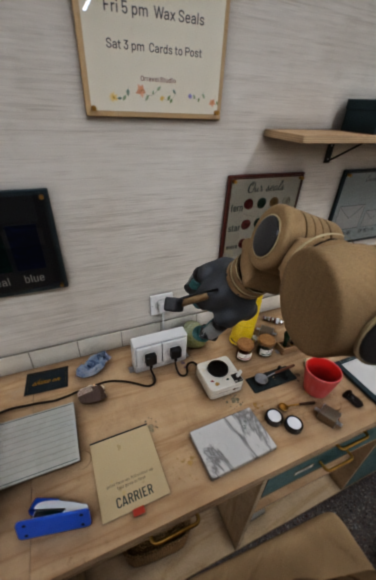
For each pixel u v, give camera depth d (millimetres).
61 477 702
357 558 444
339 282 180
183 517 657
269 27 717
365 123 851
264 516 1310
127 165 758
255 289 344
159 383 947
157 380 956
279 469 747
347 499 1486
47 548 592
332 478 1454
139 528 626
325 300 192
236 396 918
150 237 893
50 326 922
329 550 453
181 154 797
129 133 720
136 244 887
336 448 983
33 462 692
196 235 955
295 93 832
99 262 871
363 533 1370
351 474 1332
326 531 470
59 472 711
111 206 797
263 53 743
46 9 553
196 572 1144
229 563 436
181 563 1165
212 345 1105
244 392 932
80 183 736
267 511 1326
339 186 1080
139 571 1139
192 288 455
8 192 676
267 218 294
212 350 1083
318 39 778
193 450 770
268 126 852
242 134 835
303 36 759
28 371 964
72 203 754
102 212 796
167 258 958
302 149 939
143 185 801
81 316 947
